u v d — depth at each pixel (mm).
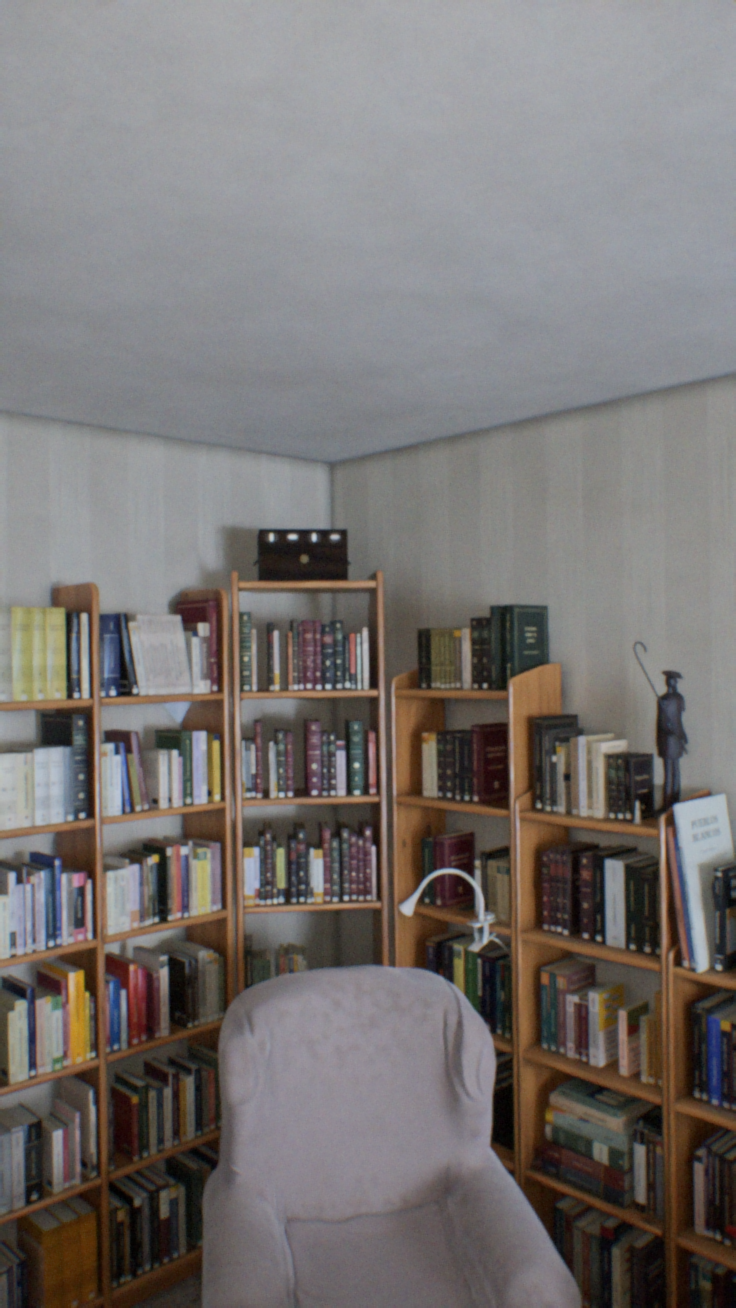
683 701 2663
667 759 2644
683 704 2662
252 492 3535
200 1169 3047
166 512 3291
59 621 2760
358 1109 2558
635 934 2615
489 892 2971
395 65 1226
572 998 2760
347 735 3282
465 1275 2247
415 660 3475
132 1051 2885
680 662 2748
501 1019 2942
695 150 1445
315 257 1818
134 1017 2903
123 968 2925
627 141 1417
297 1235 2437
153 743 3245
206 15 1123
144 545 3233
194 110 1320
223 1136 2484
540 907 2895
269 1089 2449
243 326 2193
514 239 1752
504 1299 2065
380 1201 2531
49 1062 2721
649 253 1821
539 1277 2067
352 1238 2440
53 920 2735
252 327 2201
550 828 2933
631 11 1126
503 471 3189
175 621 3016
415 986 2649
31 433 2973
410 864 3229
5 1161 2632
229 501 3466
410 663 3492
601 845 2936
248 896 3162
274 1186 2458
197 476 3377
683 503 2738
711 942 2486
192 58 1204
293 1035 2548
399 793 3199
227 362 2460
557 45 1189
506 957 2932
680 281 1962
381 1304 2191
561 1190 2729
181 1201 3001
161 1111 2959
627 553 2866
